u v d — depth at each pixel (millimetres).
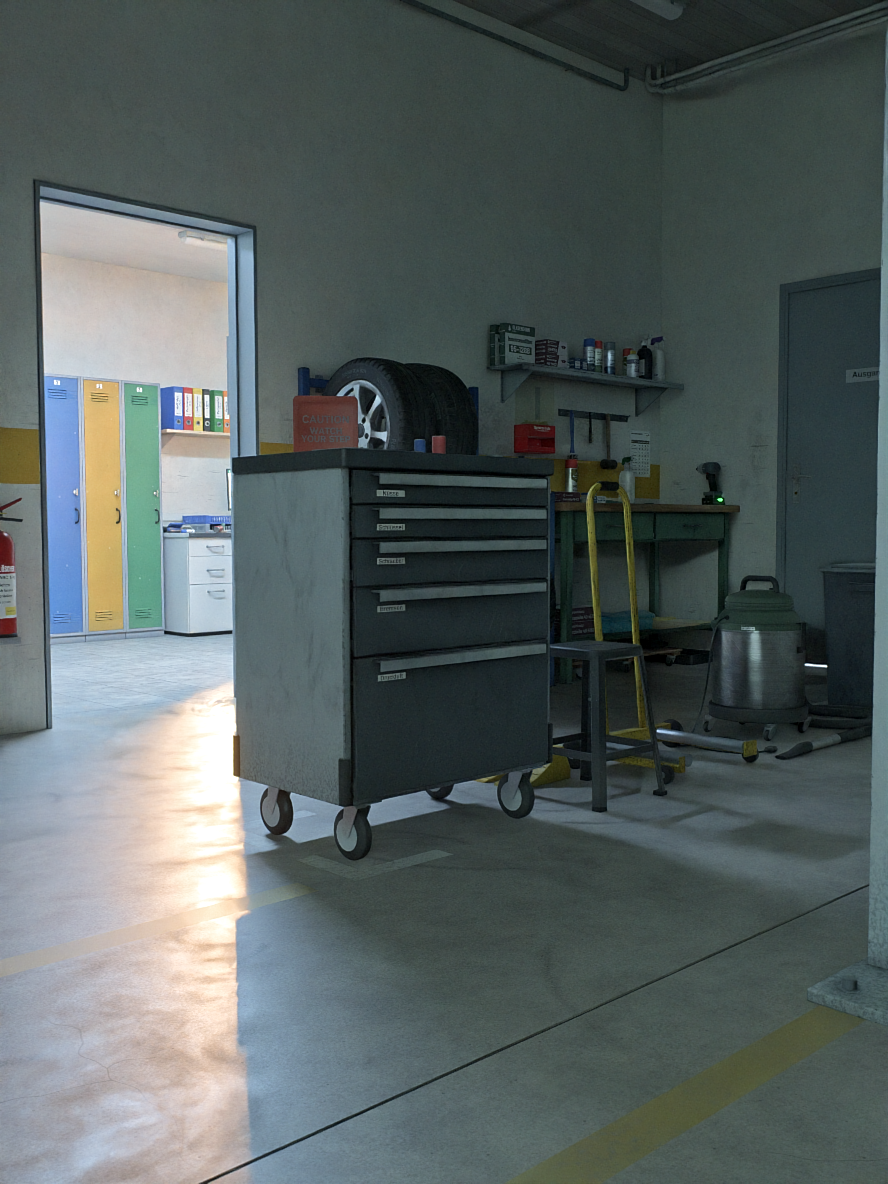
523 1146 1469
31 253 4391
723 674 4317
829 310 6298
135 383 8077
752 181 6601
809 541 6444
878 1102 1579
